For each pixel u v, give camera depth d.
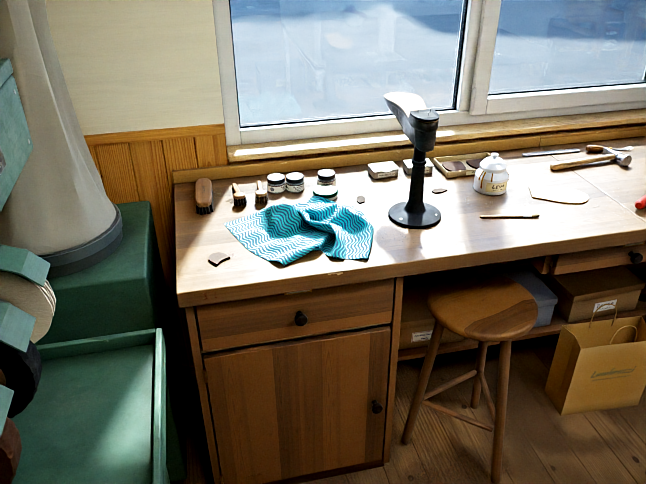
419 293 2.188
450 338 2.135
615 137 2.146
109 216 1.567
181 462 1.857
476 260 1.505
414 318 2.061
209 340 1.490
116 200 1.872
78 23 1.585
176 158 1.846
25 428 1.125
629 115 2.160
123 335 1.306
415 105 1.574
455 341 2.148
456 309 1.702
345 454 1.851
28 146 1.021
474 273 1.861
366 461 1.894
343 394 1.706
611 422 2.149
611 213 1.663
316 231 1.580
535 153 2.021
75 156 1.457
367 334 1.605
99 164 1.799
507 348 1.696
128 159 1.812
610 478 1.945
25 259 1.005
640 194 1.765
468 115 2.068
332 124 1.968
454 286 1.801
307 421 1.731
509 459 2.014
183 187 1.824
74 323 1.500
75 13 1.571
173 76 1.715
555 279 2.266
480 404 2.229
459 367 2.401
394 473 1.969
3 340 0.829
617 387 2.145
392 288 1.541
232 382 1.582
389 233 1.575
